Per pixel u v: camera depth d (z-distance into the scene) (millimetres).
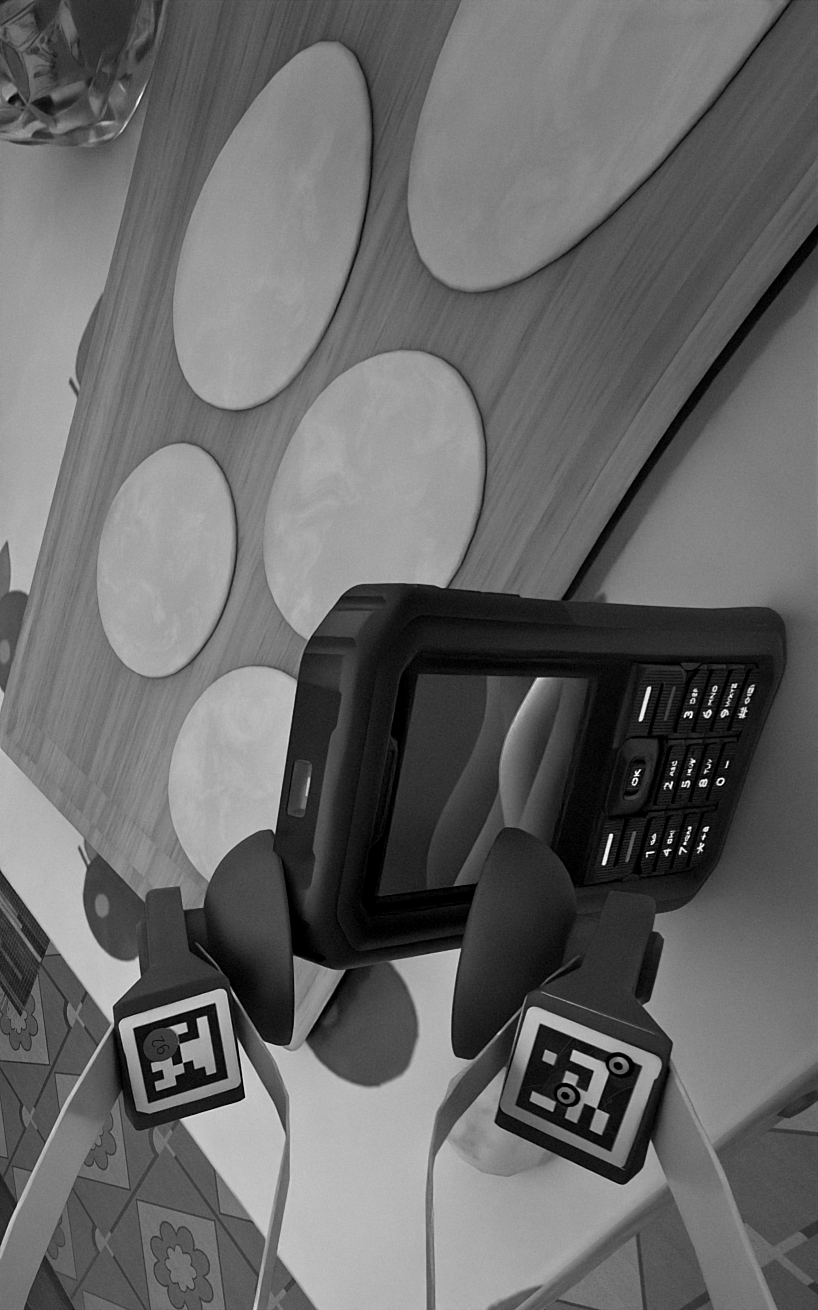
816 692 215
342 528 296
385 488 281
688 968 241
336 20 287
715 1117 241
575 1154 145
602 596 246
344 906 168
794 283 217
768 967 227
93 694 410
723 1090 238
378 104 277
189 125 329
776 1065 229
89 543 399
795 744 218
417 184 265
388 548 283
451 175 259
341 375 288
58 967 1862
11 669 449
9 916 1980
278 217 301
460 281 258
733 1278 112
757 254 211
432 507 270
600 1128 141
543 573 244
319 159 288
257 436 320
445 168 260
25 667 443
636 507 238
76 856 448
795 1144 899
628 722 193
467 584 267
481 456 258
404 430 274
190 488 345
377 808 165
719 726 210
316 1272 359
